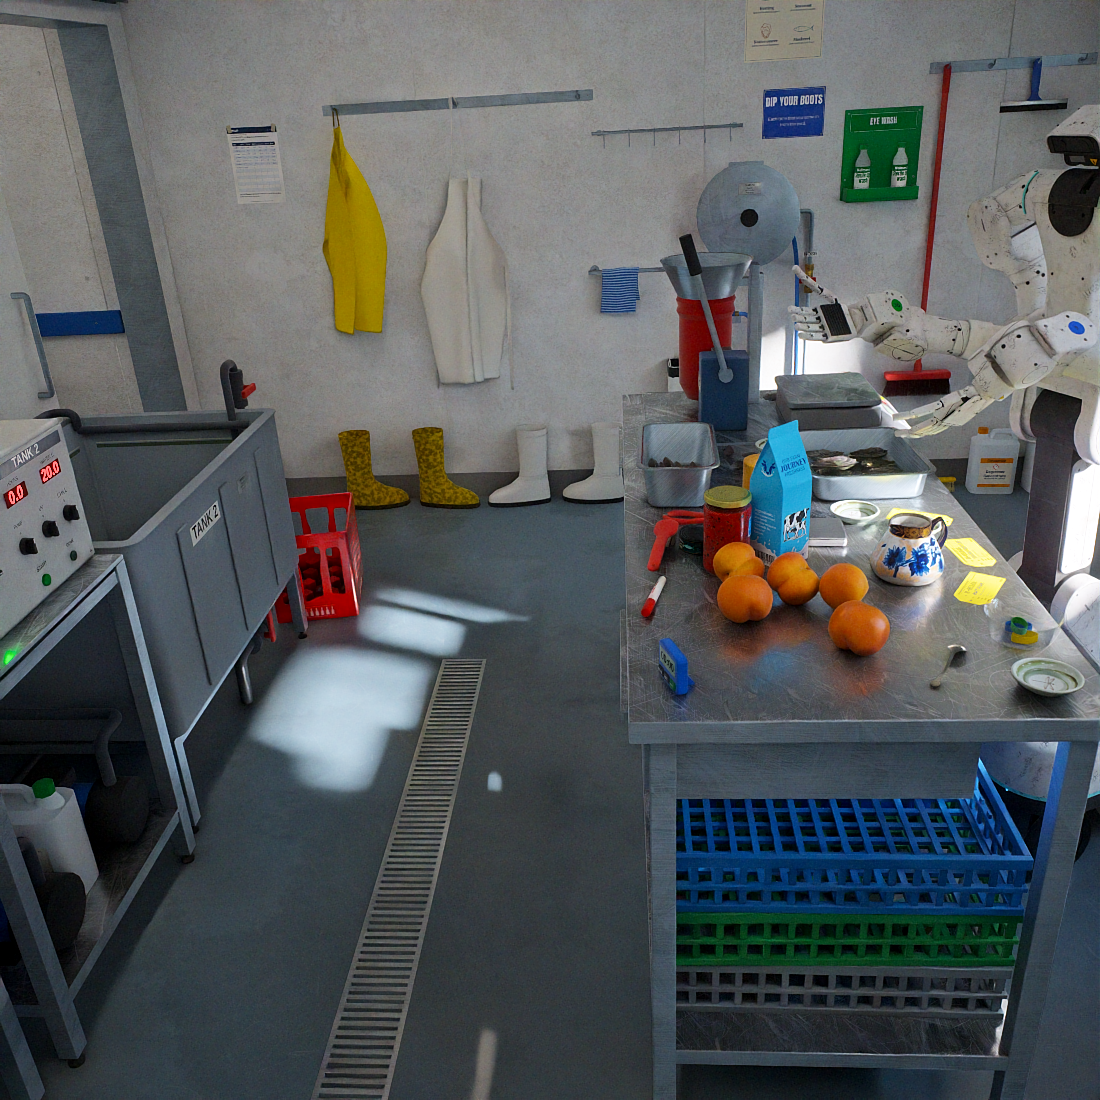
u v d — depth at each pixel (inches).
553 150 162.21
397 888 96.60
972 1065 68.13
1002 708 56.58
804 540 74.35
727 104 157.65
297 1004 84.57
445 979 86.08
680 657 58.61
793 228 159.12
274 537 126.67
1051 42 151.10
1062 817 59.07
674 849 62.04
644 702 59.15
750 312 98.10
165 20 158.09
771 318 171.03
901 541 69.67
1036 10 149.49
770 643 64.46
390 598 152.06
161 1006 85.17
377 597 152.61
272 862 100.58
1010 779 89.82
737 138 159.60
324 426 184.73
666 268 104.29
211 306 176.76
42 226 169.00
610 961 86.84
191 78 161.38
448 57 157.55
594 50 155.74
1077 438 81.64
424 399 181.25
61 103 160.64
